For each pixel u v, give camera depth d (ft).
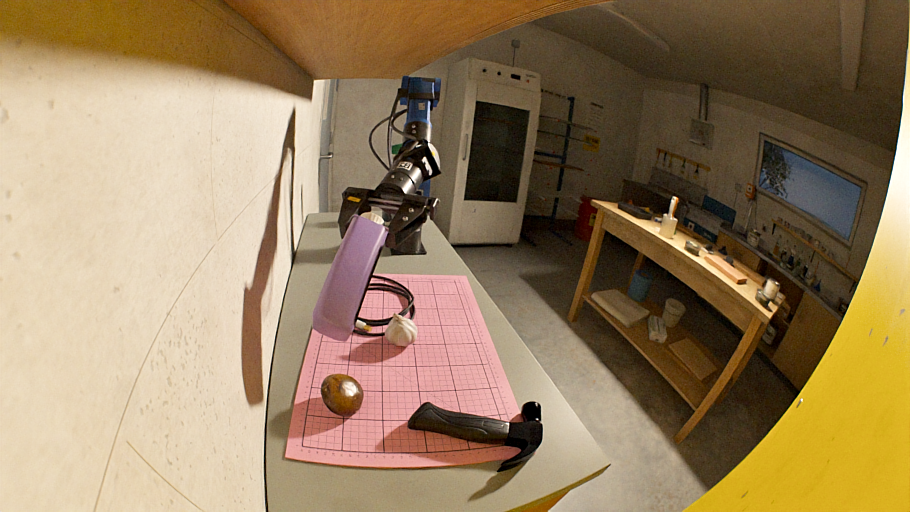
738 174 7.525
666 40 5.778
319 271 2.203
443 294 2.112
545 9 0.641
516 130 10.035
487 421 1.139
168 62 0.288
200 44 0.388
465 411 1.275
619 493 3.177
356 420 1.149
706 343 6.630
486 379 1.464
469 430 1.097
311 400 1.189
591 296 6.715
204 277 0.678
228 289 0.880
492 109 10.081
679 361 4.744
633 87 11.210
